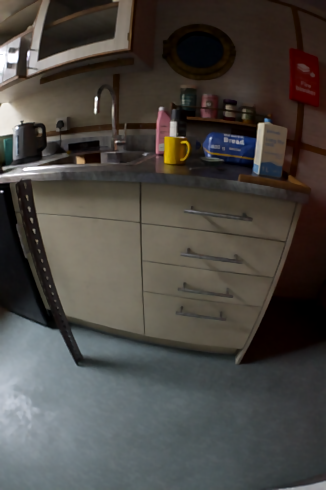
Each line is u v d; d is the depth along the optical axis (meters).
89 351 1.059
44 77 0.747
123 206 0.702
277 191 0.541
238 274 0.742
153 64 0.876
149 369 0.996
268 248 0.671
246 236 0.671
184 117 0.801
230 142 0.776
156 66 0.880
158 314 0.918
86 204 0.724
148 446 0.643
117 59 0.686
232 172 0.665
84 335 1.150
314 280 1.303
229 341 0.927
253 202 0.611
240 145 0.772
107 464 0.544
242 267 0.725
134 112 1.033
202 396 0.866
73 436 0.634
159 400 0.848
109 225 0.748
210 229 0.682
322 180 0.989
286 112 0.868
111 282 0.879
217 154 0.806
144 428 0.719
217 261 0.734
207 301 0.829
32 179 0.669
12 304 1.128
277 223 0.624
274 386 0.874
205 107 0.865
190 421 0.754
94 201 0.713
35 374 0.874
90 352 1.054
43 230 0.823
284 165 1.012
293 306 1.378
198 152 1.073
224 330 0.895
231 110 0.847
